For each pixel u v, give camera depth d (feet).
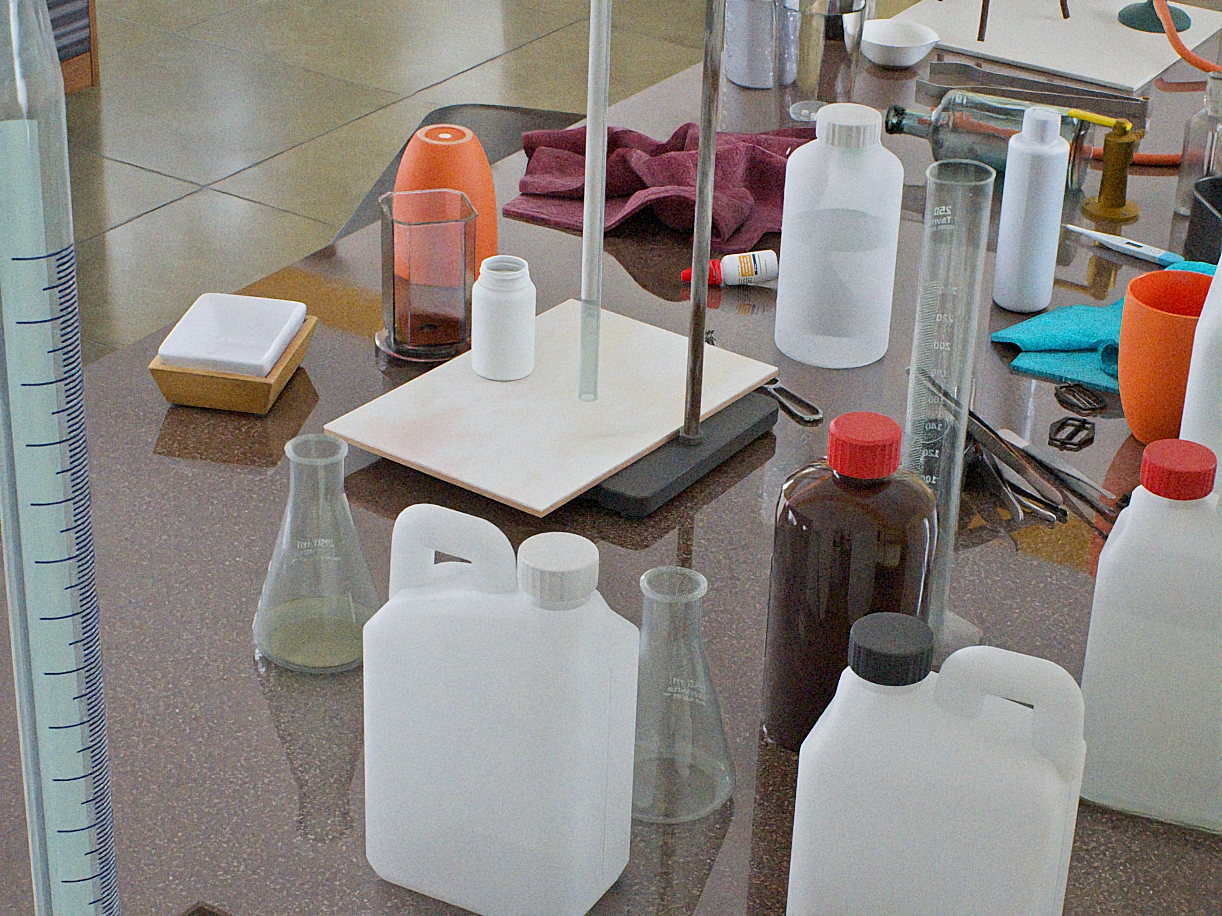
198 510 6.332
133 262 14.884
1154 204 8.259
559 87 17.587
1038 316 7.407
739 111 8.800
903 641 4.524
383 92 17.372
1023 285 7.451
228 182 15.944
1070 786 4.547
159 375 6.716
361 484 6.477
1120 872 5.240
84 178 15.911
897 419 6.902
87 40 17.078
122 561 6.112
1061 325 7.304
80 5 16.925
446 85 17.532
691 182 7.859
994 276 7.522
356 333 7.209
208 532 6.244
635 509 6.345
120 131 16.593
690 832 5.296
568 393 6.733
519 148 16.488
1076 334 7.250
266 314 6.974
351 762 5.455
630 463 6.465
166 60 17.737
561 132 8.174
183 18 18.484
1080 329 7.267
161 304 14.421
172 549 6.169
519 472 6.359
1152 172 8.493
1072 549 6.351
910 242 7.911
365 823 5.275
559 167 8.138
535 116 16.978
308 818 5.281
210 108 16.998
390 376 6.992
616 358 6.919
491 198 7.458
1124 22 9.689
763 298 7.518
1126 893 5.182
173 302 14.449
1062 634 6.011
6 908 4.990
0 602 5.934
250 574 6.086
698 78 9.058
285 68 17.691
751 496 6.509
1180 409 6.698
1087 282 7.716
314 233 15.335
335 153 16.415
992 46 9.422
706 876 5.173
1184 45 9.333
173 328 7.189
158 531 6.238
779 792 5.429
